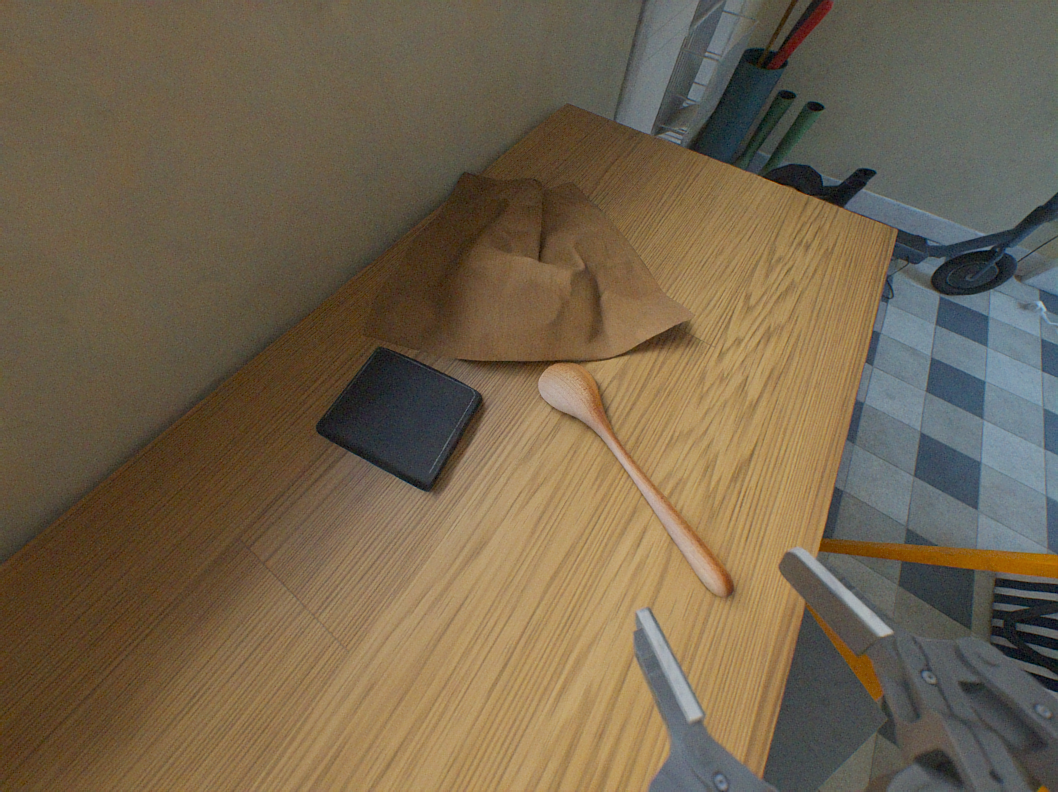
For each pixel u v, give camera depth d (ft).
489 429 0.892
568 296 0.931
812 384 0.976
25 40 0.465
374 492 0.815
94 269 0.639
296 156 0.822
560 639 0.695
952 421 3.873
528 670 0.671
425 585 0.732
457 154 1.274
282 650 0.676
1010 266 4.160
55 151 0.533
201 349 0.880
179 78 0.599
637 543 0.778
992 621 2.990
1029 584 2.922
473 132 1.282
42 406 0.682
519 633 0.698
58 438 0.731
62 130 0.528
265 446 0.858
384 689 0.653
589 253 1.078
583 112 1.604
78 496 0.825
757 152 5.643
